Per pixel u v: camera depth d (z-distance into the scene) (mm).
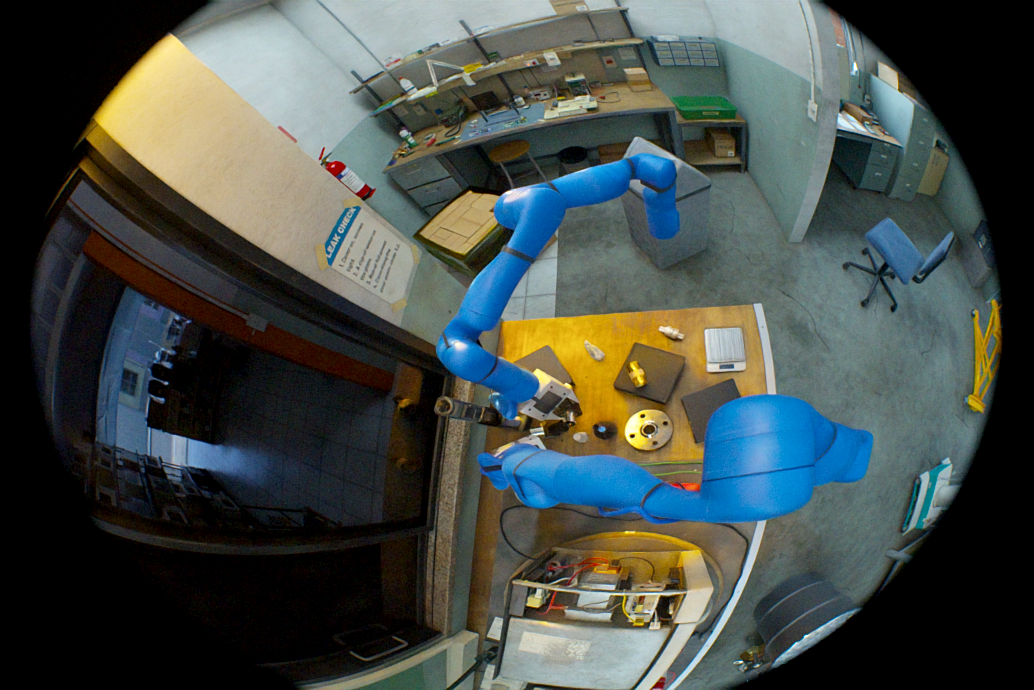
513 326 992
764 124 1236
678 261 1816
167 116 127
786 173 1271
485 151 2571
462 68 1473
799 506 114
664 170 663
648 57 1380
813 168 951
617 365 823
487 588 616
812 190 1093
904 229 1062
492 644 467
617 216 2160
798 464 129
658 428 694
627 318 870
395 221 2342
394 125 2231
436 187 2277
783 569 715
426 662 316
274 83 1056
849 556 473
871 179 1159
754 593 698
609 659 216
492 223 1901
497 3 1031
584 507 672
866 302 1136
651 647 212
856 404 1001
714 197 1931
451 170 2109
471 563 676
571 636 284
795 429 144
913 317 906
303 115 1381
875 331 1078
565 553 565
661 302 1770
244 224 311
